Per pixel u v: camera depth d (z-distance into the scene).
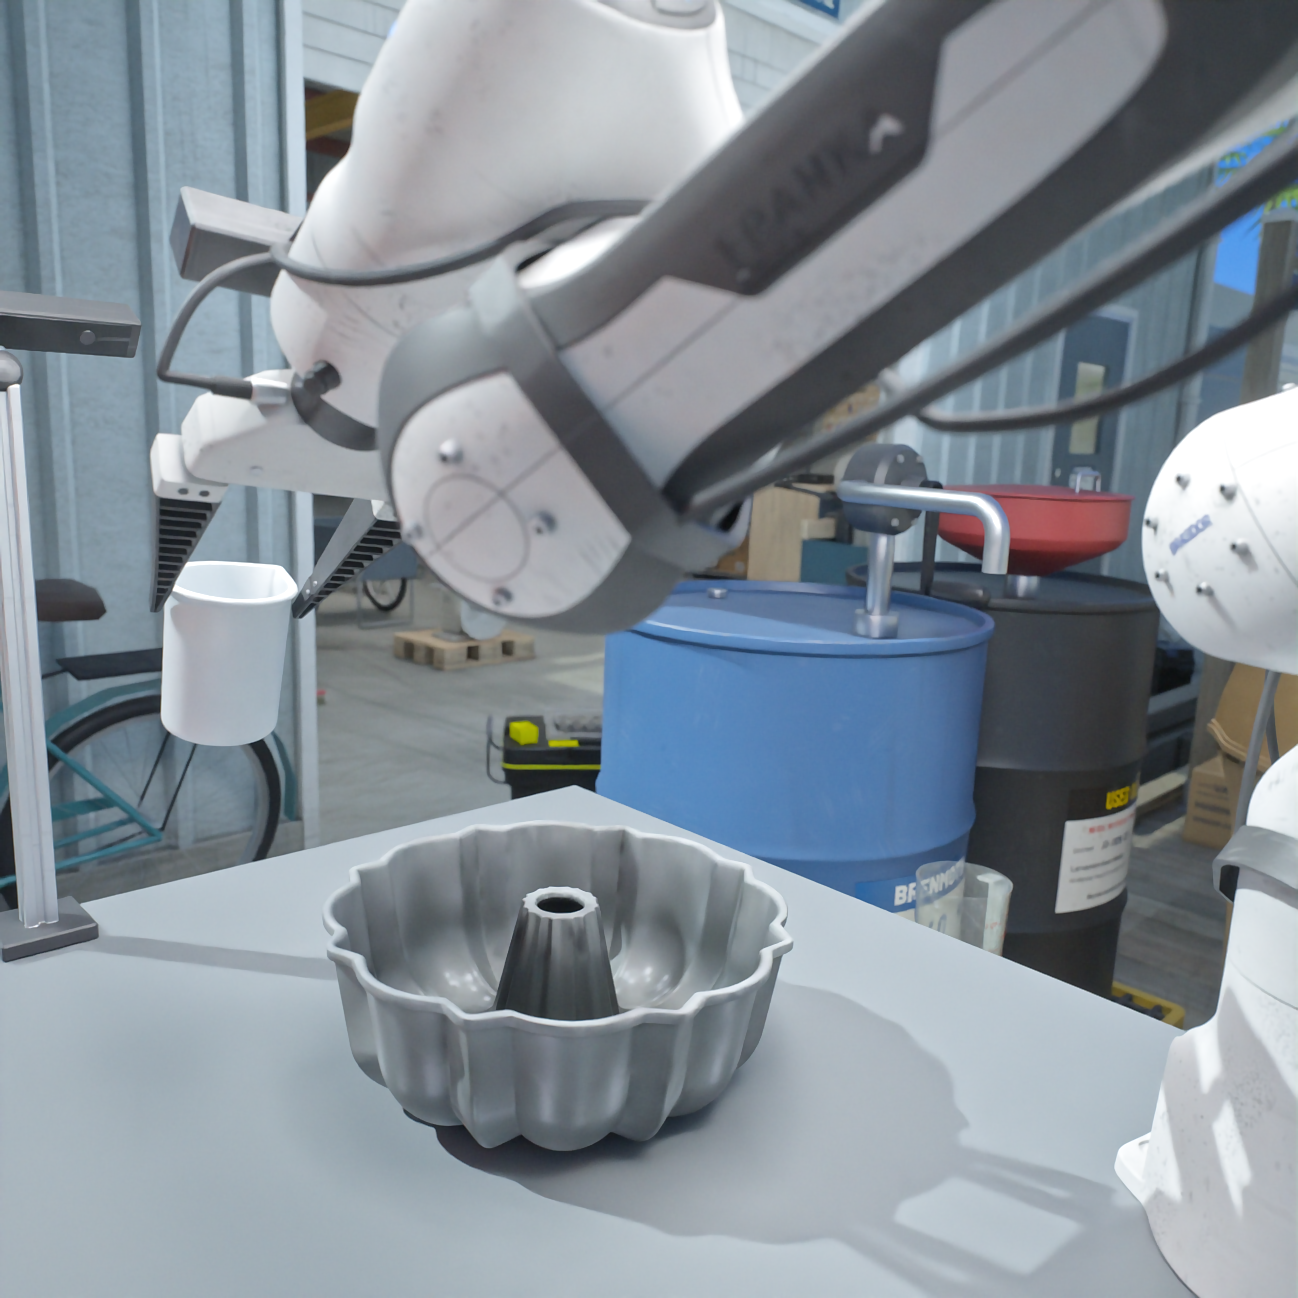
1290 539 0.373
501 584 0.293
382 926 0.674
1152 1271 0.497
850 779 1.424
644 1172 0.551
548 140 0.317
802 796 1.425
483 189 0.329
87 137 2.561
